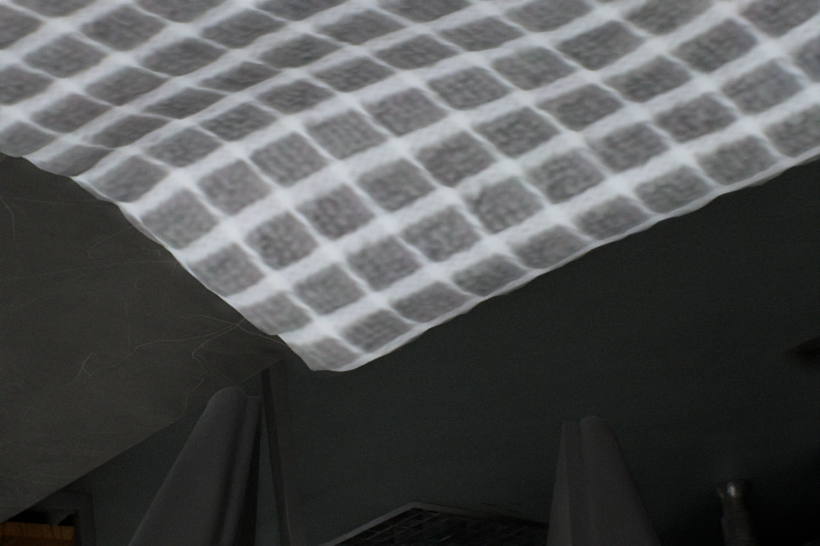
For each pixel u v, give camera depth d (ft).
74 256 1.576
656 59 0.971
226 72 0.978
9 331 1.676
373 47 0.969
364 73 0.995
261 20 0.932
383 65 0.988
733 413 10.228
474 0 0.920
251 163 1.068
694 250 8.505
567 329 9.043
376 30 0.947
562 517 0.437
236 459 0.429
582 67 0.976
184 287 1.648
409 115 1.024
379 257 1.093
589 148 1.031
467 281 1.102
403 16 0.934
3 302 1.629
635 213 1.063
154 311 1.679
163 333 1.718
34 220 1.517
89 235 1.549
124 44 0.942
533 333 9.033
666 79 0.984
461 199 1.064
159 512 0.409
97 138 1.026
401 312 1.121
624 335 9.185
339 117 1.032
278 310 1.127
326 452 9.959
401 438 9.925
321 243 1.096
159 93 0.993
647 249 8.438
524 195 1.059
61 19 0.923
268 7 0.916
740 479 11.126
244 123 1.040
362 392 9.363
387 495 10.602
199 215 1.094
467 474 10.483
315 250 1.099
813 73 0.981
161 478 9.985
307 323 1.134
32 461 1.929
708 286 8.840
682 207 1.064
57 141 1.025
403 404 9.551
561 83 0.990
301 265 1.106
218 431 0.435
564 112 1.008
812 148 1.024
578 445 0.443
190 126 1.041
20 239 1.540
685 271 8.675
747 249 8.565
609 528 0.415
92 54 0.951
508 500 10.915
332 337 1.139
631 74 0.979
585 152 1.034
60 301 1.641
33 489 1.992
